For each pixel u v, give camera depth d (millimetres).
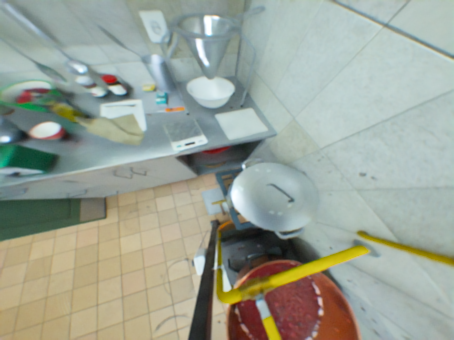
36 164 411
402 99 206
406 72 193
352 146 299
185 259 1031
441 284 242
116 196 1228
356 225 362
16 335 825
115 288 941
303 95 370
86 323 859
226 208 882
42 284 936
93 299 911
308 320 525
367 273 387
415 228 247
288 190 380
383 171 262
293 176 409
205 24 372
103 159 470
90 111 571
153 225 1130
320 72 306
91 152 481
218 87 593
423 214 231
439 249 228
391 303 348
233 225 1153
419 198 228
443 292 243
